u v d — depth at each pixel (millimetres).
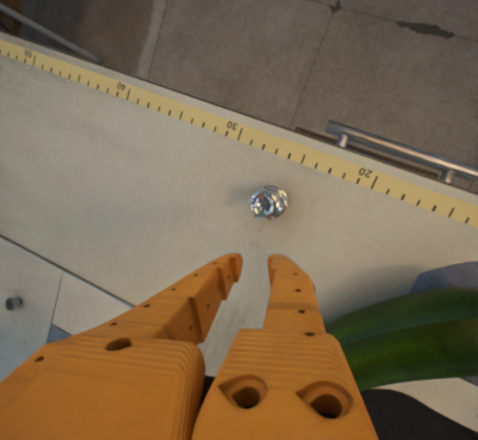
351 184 191
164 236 234
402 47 805
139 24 1002
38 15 1106
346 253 198
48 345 59
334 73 860
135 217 239
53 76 242
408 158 252
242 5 903
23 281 279
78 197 252
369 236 193
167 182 227
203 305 87
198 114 212
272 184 194
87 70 232
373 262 194
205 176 218
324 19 848
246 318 225
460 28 765
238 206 214
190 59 971
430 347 145
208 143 214
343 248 198
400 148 250
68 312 269
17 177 267
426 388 196
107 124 234
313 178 197
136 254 244
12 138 263
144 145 228
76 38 1075
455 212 177
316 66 870
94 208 249
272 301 76
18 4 775
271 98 918
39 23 1109
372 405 207
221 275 101
